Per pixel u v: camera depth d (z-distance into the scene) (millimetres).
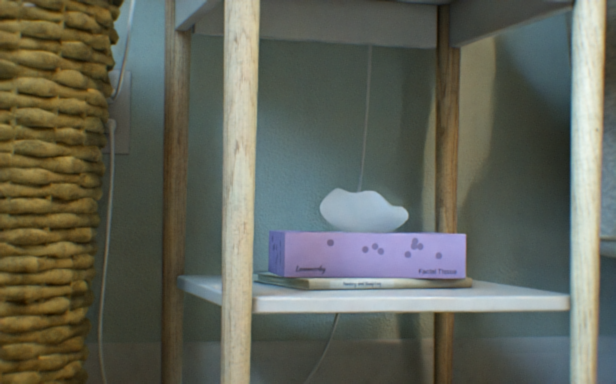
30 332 1151
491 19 1438
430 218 1660
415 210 1654
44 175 1141
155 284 1549
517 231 1698
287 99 1603
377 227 1333
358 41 1545
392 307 1160
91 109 1211
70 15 1158
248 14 1104
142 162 1546
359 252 1274
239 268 1101
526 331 1701
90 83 1202
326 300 1140
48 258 1163
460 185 1674
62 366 1188
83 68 1187
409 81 1653
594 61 1207
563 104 1721
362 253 1274
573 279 1213
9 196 1121
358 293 1200
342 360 1608
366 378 1616
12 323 1128
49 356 1171
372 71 1638
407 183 1651
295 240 1260
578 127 1211
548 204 1713
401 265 1283
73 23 1161
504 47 1695
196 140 1566
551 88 1716
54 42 1148
